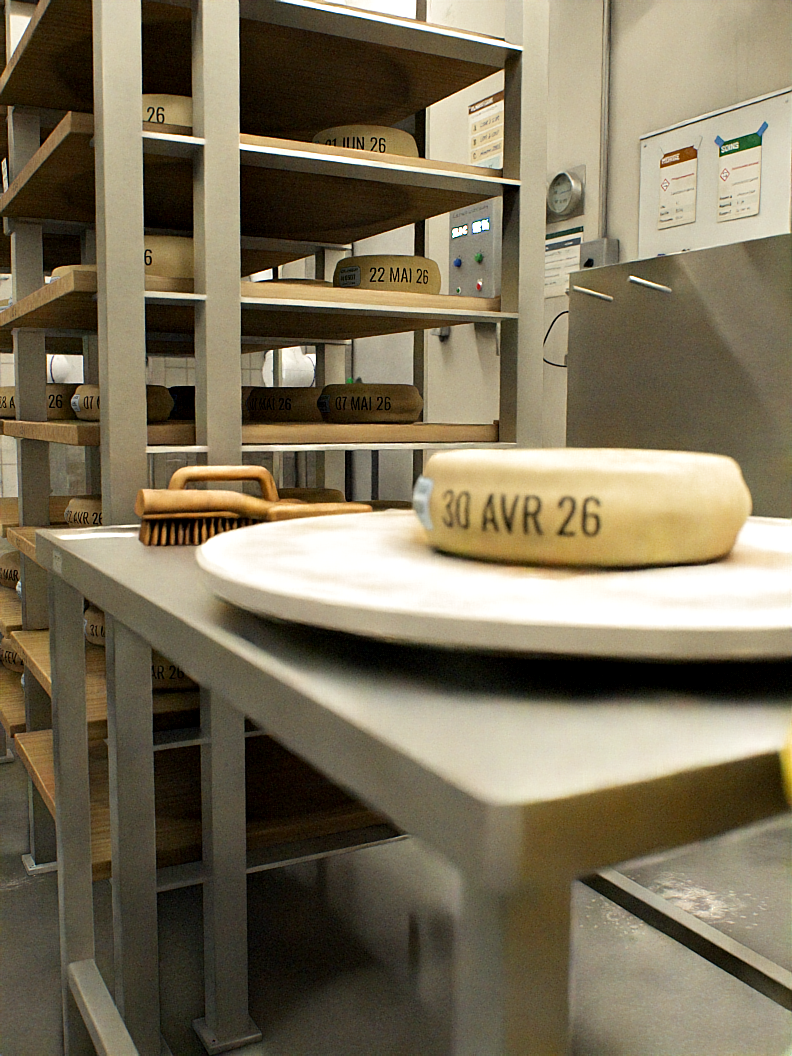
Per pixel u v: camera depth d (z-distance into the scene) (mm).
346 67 1674
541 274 1624
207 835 1473
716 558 763
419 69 1682
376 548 820
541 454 798
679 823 425
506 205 1624
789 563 746
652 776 415
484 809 388
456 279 3810
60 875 1268
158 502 1090
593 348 1538
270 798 1678
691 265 1356
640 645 546
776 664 643
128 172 1311
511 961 406
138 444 1351
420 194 1696
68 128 1328
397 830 1623
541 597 606
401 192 1681
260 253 2338
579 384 1570
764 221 2674
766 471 1262
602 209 3217
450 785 409
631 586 646
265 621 767
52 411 2120
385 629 590
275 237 2123
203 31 1339
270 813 1615
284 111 1923
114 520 1346
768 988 1250
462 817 402
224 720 1445
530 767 454
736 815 441
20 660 2443
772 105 2632
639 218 3085
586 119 3291
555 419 3506
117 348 1327
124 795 1387
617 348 1491
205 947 1508
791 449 1227
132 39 1297
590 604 584
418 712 536
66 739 1242
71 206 1805
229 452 1411
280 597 641
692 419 1367
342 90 1795
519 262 1603
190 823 1573
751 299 1270
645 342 1439
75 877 1262
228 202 1377
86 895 1271
